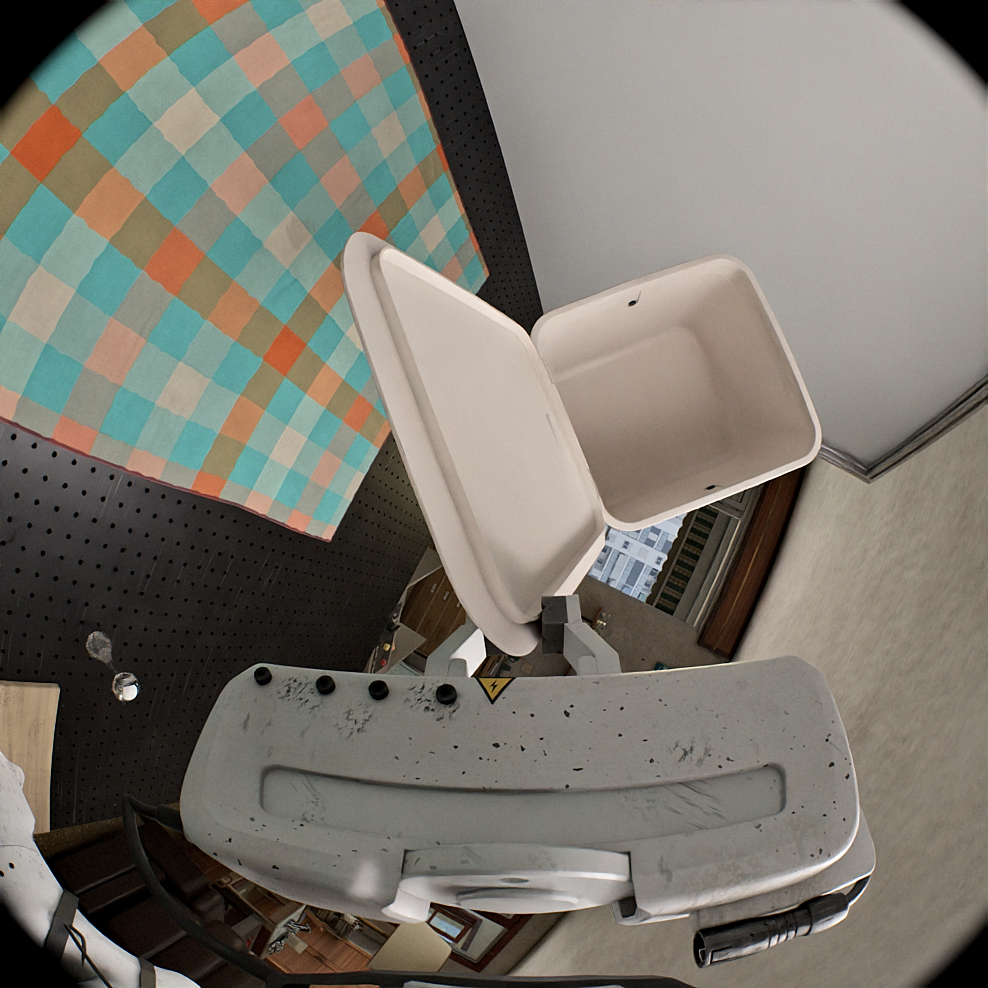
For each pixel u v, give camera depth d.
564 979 0.058
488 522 0.176
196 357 0.394
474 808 0.100
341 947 2.881
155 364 0.352
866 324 0.574
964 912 0.283
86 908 0.717
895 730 0.997
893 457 0.778
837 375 0.731
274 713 0.122
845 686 1.470
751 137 0.409
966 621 0.873
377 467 0.798
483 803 0.101
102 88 0.145
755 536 3.451
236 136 0.292
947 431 0.590
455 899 0.094
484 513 0.176
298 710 0.123
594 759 0.108
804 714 0.107
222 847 0.076
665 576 5.880
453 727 0.119
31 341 0.219
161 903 0.064
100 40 0.105
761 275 0.637
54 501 0.293
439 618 3.301
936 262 0.374
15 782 0.227
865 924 0.551
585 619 3.578
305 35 0.264
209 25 0.178
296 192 0.394
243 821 0.087
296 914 2.040
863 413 0.770
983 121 0.146
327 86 0.333
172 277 0.324
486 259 0.793
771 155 0.417
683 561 5.853
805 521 2.978
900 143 0.269
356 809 0.099
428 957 1.362
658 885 0.076
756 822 0.084
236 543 0.559
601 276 0.880
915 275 0.421
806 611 2.278
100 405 0.312
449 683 0.133
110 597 0.388
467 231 0.699
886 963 0.371
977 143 0.178
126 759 0.449
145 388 0.353
